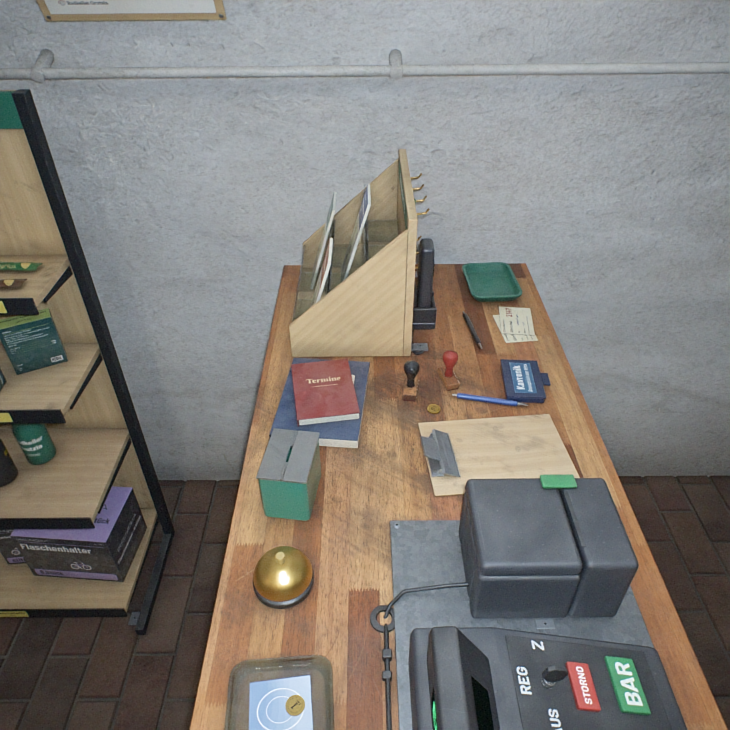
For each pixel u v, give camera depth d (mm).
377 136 1381
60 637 1764
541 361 1225
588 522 765
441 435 1046
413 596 819
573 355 1885
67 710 1608
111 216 1540
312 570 843
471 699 587
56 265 1344
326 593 828
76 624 1794
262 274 1683
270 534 904
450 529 903
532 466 1000
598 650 709
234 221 1547
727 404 1996
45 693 1642
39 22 1168
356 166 1447
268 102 1312
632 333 1832
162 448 2128
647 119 1346
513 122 1356
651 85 1275
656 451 2143
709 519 2072
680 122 1348
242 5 1138
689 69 1182
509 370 1177
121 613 1685
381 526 913
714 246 1612
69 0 1078
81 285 1416
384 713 708
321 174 1464
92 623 1796
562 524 763
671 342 1859
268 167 1443
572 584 740
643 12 1141
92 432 1713
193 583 1904
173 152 1406
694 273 1680
